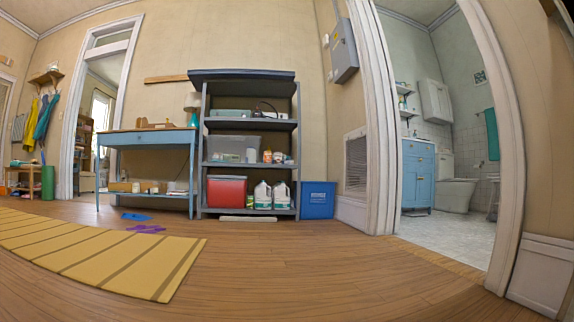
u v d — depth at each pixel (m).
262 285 0.655
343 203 1.703
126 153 2.137
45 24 1.874
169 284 0.602
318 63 2.144
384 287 0.561
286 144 2.148
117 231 1.126
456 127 2.049
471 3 0.268
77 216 1.387
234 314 0.484
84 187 2.989
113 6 2.093
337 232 1.354
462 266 0.530
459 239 0.868
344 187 1.701
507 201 0.312
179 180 2.143
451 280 0.476
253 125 1.979
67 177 2.169
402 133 2.157
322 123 2.149
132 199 2.127
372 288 0.570
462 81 1.756
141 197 2.128
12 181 2.111
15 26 1.390
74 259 0.637
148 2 2.120
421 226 1.332
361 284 0.610
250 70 1.628
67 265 0.567
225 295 0.582
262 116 1.782
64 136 2.108
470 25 0.331
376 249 0.949
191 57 2.134
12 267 0.402
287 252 0.989
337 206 1.827
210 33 2.132
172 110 2.137
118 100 2.112
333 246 1.057
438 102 1.960
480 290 0.341
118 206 2.072
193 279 0.673
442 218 1.538
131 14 2.120
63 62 2.115
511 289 0.219
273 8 2.134
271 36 2.138
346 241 1.134
